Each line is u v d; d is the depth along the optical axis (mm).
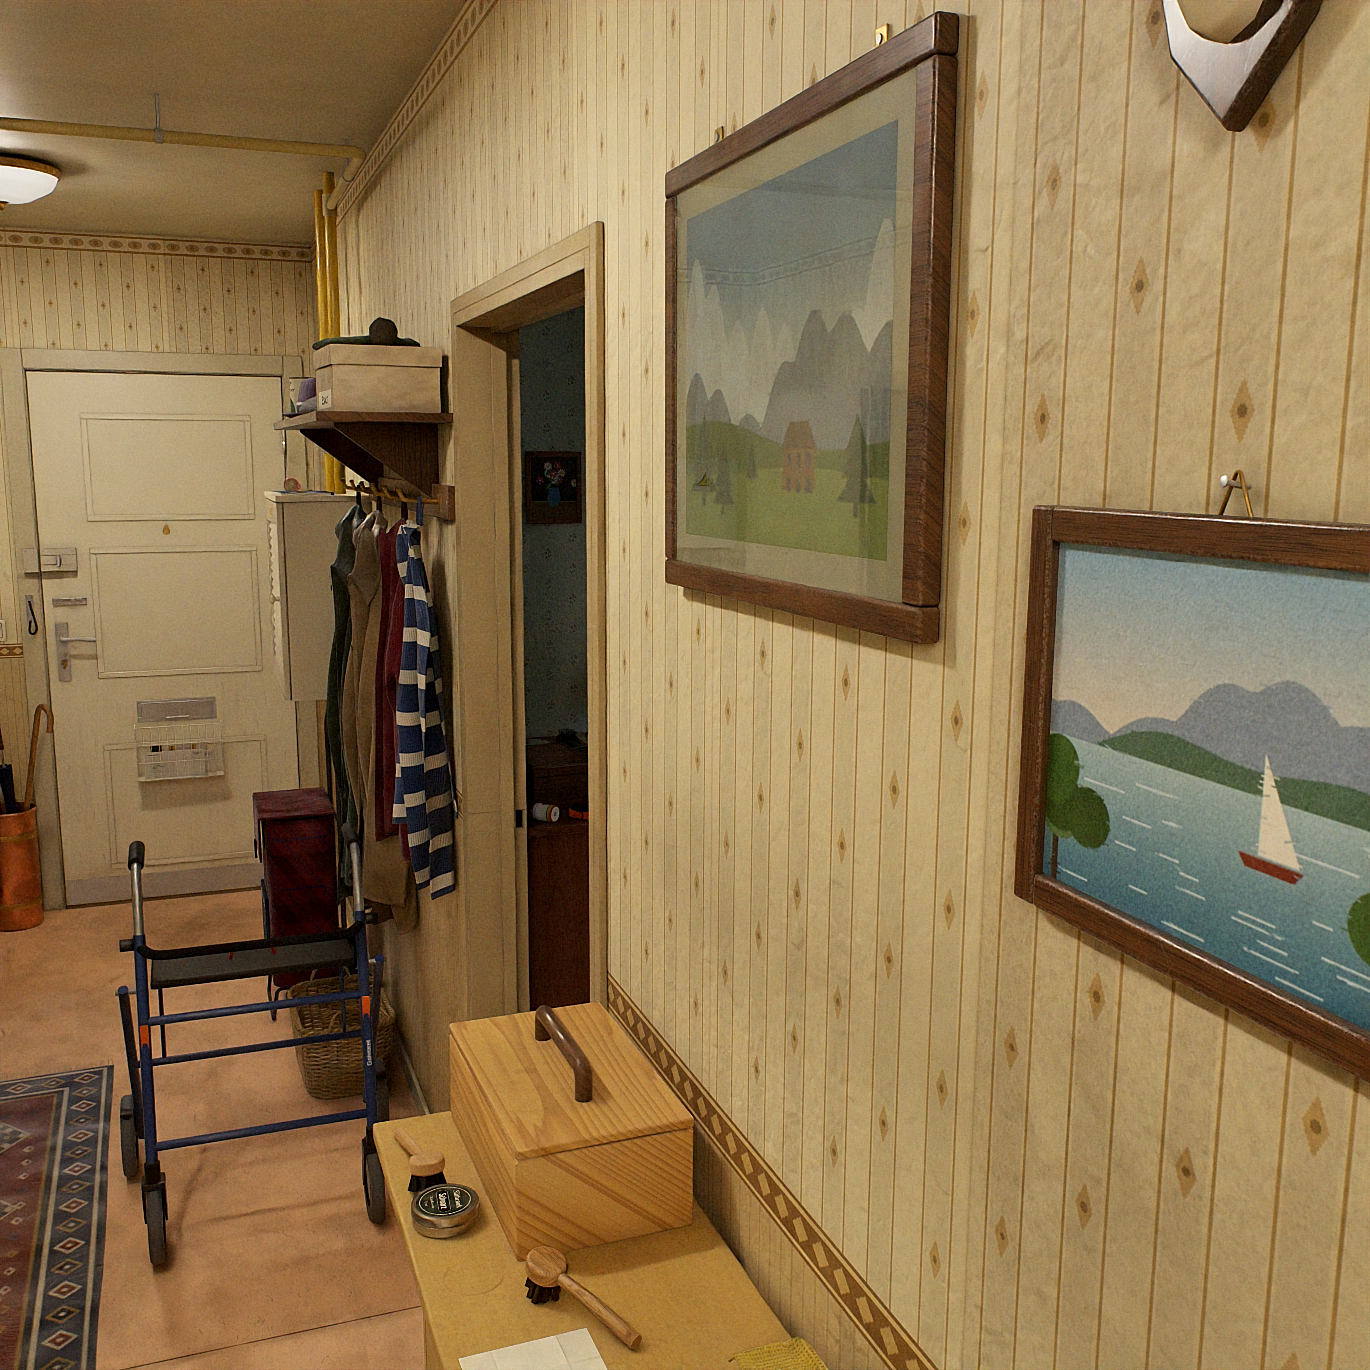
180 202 4327
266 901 4161
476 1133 1580
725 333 1315
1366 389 632
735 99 1302
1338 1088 670
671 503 1473
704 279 1359
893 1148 1116
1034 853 877
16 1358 2640
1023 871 888
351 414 2631
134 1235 3065
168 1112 3636
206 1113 3631
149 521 5138
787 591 1202
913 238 967
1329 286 649
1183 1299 788
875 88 1016
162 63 2778
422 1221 1461
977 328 934
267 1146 3461
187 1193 3239
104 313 4970
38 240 4857
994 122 901
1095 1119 857
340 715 3809
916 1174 1081
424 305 2948
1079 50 814
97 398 5007
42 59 2754
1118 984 828
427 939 3399
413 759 2893
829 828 1196
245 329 5148
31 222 4722
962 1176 1014
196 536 5205
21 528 4976
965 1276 1018
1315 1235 690
